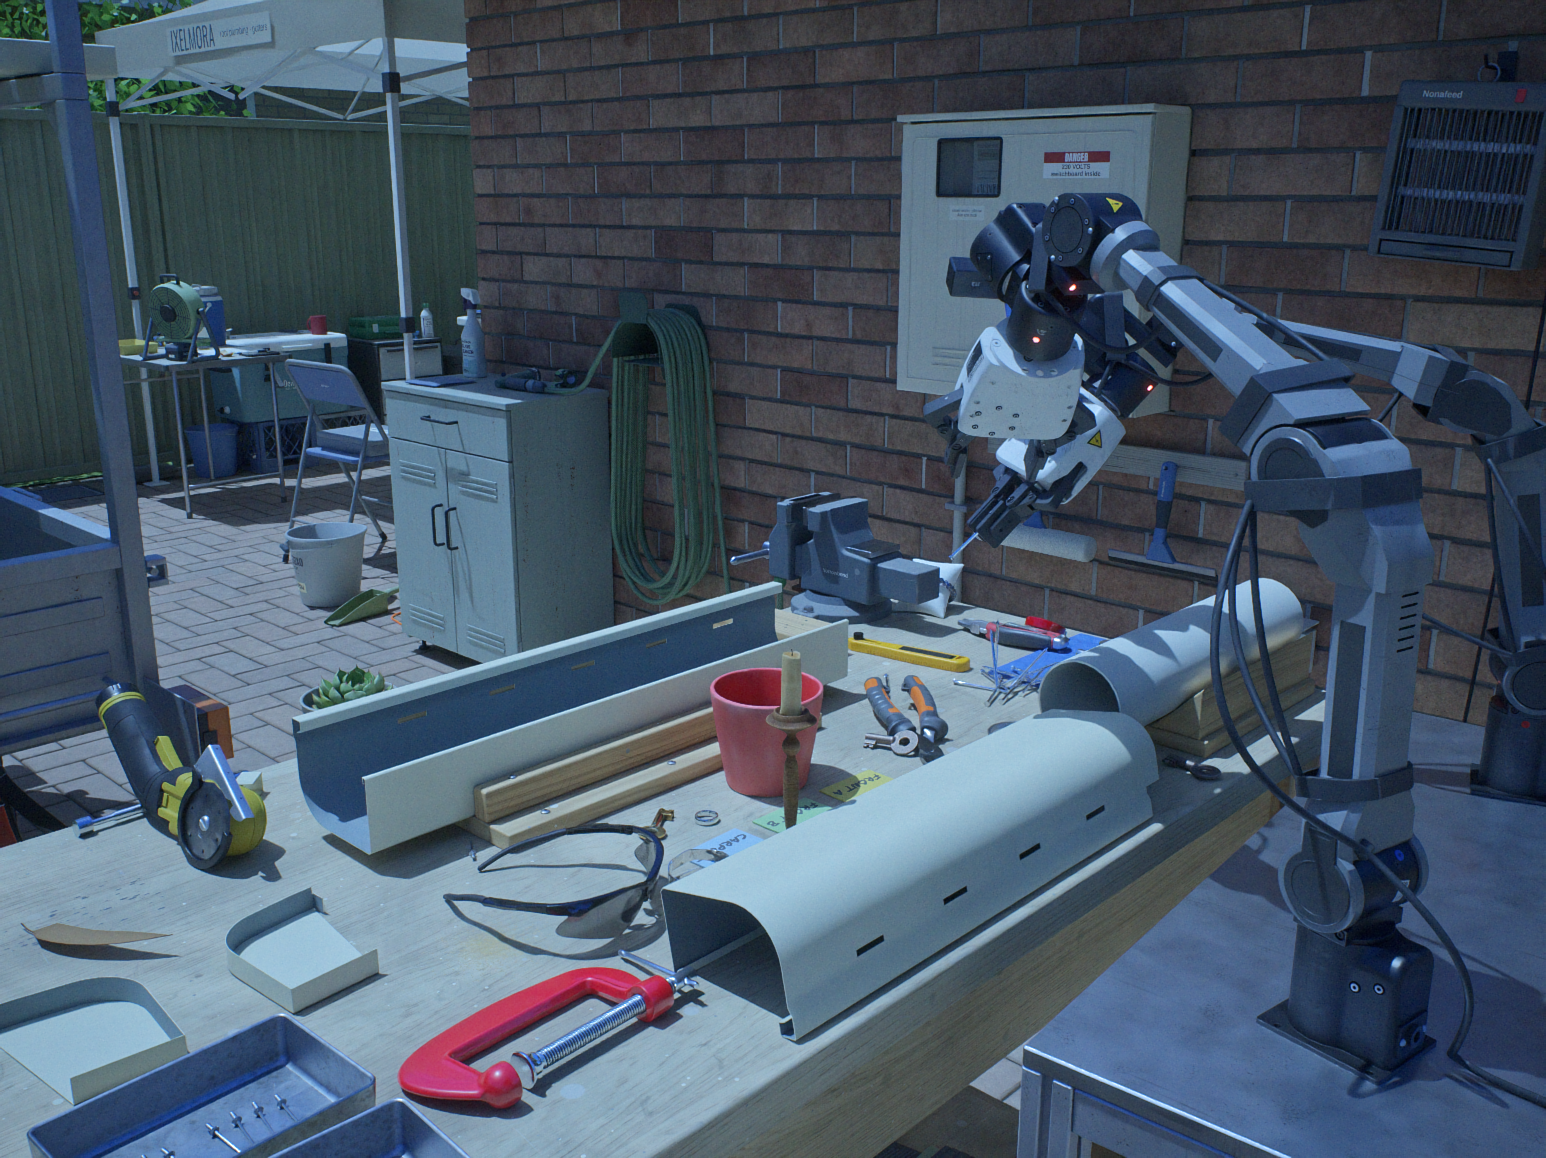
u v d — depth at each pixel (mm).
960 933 1043
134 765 1231
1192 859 1391
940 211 3014
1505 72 2346
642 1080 880
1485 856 1265
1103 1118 954
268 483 7060
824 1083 925
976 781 1125
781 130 3470
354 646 4527
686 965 1002
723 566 3851
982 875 1070
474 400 3936
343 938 1044
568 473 4053
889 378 3394
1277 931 1136
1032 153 2832
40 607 2326
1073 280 1093
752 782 1285
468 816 1207
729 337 3730
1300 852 956
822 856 999
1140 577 3014
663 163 3791
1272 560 2799
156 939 1046
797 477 3659
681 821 1243
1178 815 1257
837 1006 945
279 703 4019
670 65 3689
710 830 1225
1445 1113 911
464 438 4017
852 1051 942
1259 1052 976
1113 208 1064
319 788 1217
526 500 3961
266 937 1046
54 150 6761
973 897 1061
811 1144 998
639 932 1056
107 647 2420
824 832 1053
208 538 5932
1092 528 3070
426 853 1182
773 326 3614
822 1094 996
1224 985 1058
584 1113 849
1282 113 2617
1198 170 2750
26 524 2692
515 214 4264
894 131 3232
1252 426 942
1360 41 2498
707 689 1397
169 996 972
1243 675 999
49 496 6752
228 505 6562
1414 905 910
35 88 2253
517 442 3901
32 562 2277
